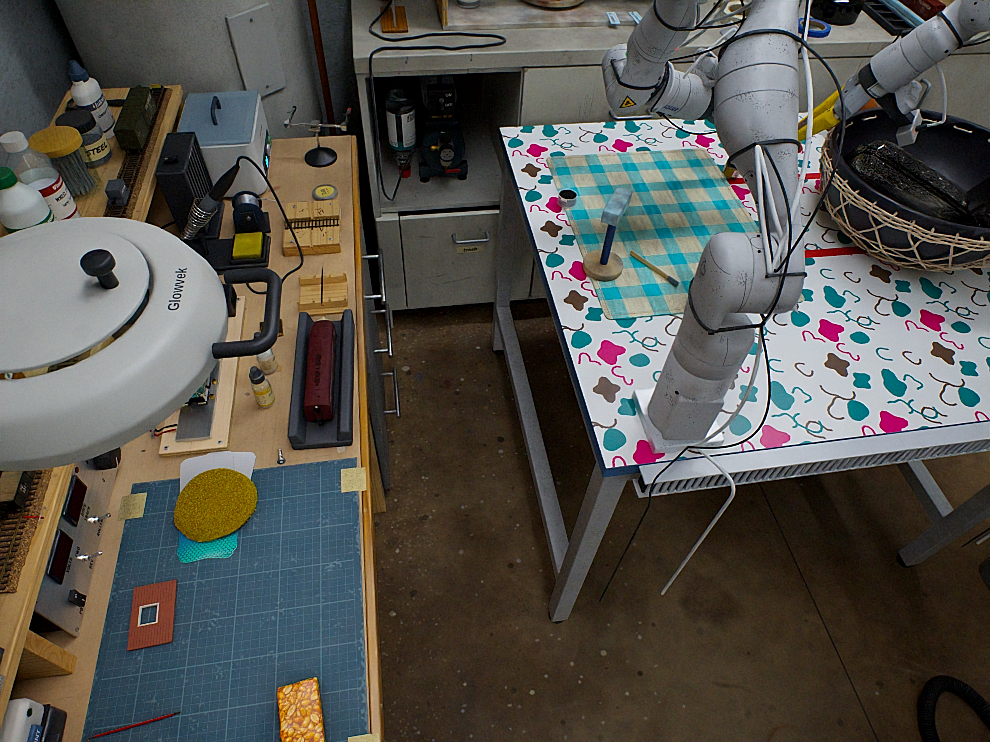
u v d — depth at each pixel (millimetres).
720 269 693
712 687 1436
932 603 1573
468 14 1507
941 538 1491
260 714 681
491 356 2032
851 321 1112
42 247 357
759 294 694
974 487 1787
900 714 1411
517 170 1364
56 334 318
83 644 721
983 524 1715
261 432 909
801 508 1728
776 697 1426
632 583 1582
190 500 815
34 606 630
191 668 707
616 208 1041
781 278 686
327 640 732
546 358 2035
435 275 1916
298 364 938
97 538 791
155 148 1111
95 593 757
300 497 844
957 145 1280
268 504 836
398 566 1590
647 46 923
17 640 599
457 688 1418
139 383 320
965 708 1422
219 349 347
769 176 709
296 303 1072
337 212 1192
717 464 900
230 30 1346
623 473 931
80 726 669
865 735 1383
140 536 802
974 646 1510
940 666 1478
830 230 1272
